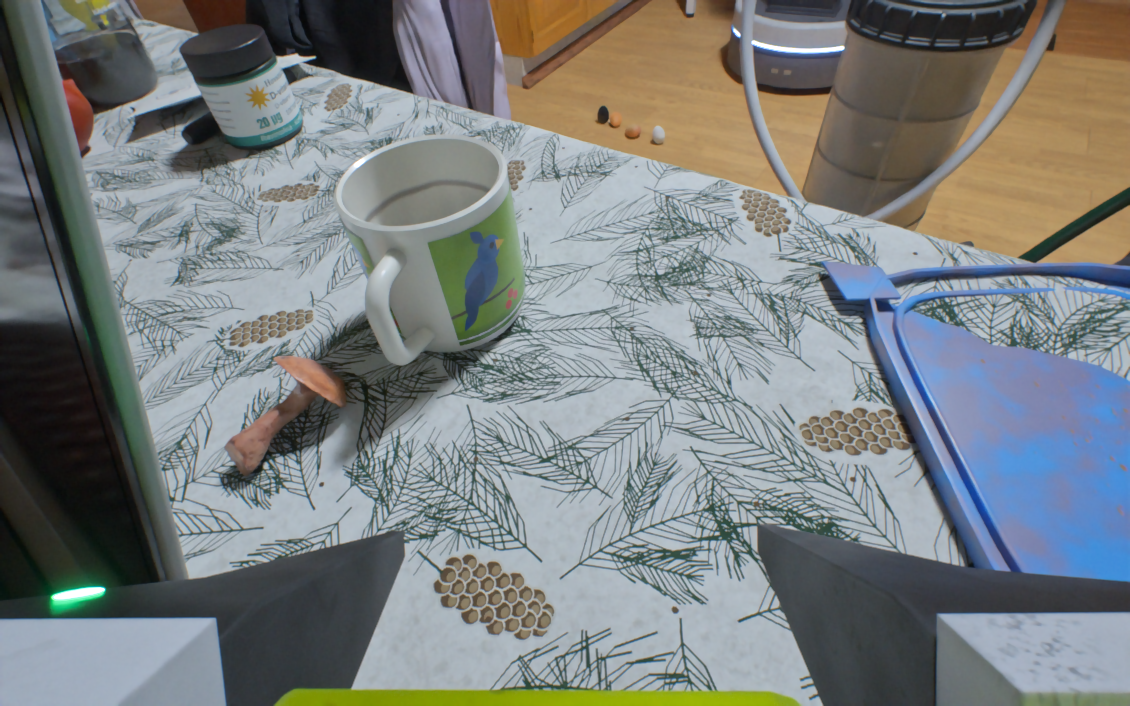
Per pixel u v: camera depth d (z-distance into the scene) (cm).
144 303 33.8
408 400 26.9
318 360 29.3
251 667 6.8
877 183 110.5
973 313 26.8
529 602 20.1
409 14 99.5
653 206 35.1
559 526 21.8
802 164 170.5
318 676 8.4
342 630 9.2
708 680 17.9
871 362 25.7
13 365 14.8
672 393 25.7
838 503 21.5
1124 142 162.5
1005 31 89.8
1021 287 27.4
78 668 5.5
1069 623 5.4
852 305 28.2
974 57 92.2
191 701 5.8
